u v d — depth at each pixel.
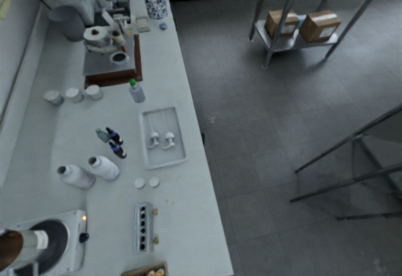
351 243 1.362
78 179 0.571
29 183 0.655
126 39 0.934
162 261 0.551
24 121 0.773
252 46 2.385
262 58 2.281
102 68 0.837
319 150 1.709
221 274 0.538
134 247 0.513
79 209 0.616
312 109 1.928
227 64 2.222
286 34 2.087
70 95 0.784
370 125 0.891
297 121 1.855
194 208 0.623
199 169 0.686
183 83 0.881
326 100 1.986
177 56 0.969
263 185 1.554
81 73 0.905
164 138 0.740
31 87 0.854
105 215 0.608
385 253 1.339
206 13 2.722
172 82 0.883
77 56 0.961
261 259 1.308
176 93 0.852
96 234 0.582
